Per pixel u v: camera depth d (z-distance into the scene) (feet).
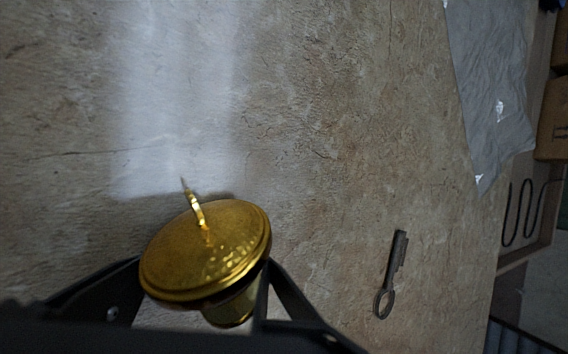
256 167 0.532
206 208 0.408
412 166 0.864
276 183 0.565
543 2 2.293
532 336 3.913
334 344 0.246
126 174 0.404
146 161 0.418
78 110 0.362
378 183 0.770
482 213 1.271
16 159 0.334
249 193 0.530
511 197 2.483
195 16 0.433
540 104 2.739
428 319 1.074
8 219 0.336
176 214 0.454
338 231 0.697
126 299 0.323
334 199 0.673
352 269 0.750
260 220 0.372
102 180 0.388
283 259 0.602
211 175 0.481
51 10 0.335
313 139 0.609
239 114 0.498
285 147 0.567
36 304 0.178
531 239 3.208
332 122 0.636
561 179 3.155
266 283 0.315
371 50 0.684
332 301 0.718
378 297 0.816
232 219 0.362
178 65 0.427
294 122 0.572
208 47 0.450
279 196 0.574
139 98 0.402
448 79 0.928
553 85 2.678
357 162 0.706
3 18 0.313
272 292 0.595
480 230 1.284
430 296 1.058
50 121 0.347
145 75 0.403
